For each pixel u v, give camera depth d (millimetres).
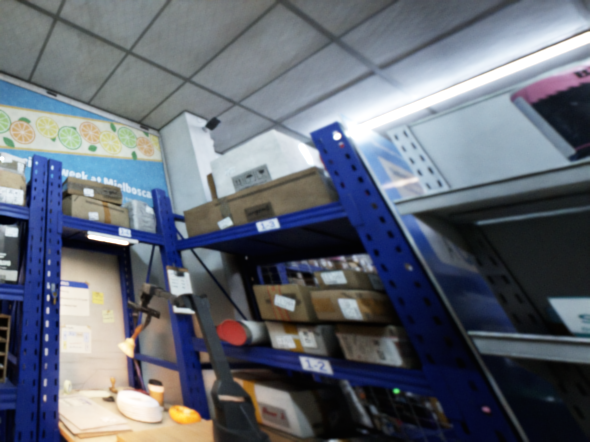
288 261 1524
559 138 505
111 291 1669
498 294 669
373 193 805
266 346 1065
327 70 1824
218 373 724
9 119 1866
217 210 1331
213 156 2177
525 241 644
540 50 1604
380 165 871
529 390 640
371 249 787
